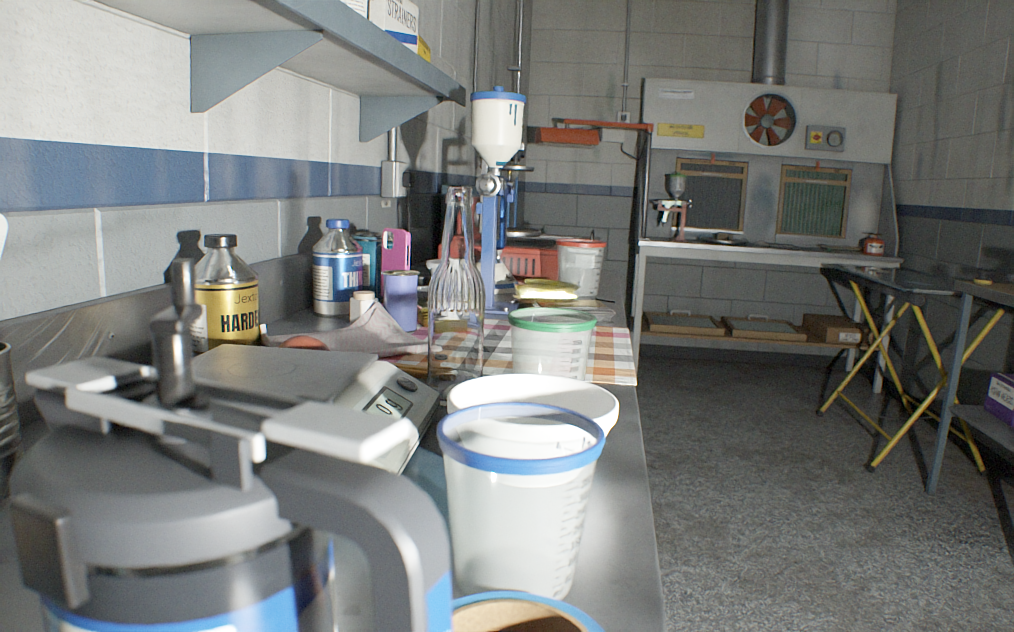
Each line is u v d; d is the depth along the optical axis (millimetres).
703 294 4552
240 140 975
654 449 2983
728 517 2349
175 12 702
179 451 219
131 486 193
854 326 4012
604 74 4348
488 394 600
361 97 1441
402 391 632
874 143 3978
